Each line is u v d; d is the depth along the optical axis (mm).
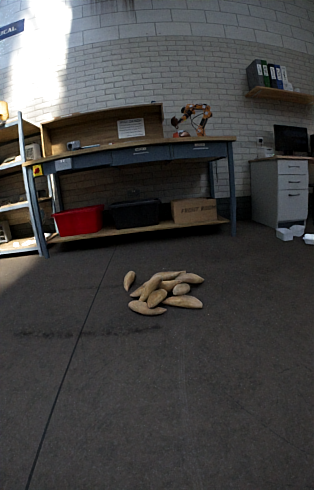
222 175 2344
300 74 2006
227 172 2341
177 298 896
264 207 2136
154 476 276
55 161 1536
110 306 960
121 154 1606
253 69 1815
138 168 2265
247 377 497
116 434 375
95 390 506
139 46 1858
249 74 1923
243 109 2137
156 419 413
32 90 1894
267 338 630
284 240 1584
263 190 2102
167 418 414
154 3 1679
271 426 341
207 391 478
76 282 1250
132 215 1905
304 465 232
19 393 469
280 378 465
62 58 1818
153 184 2327
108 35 1784
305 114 2168
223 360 578
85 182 2260
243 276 1103
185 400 460
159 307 853
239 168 2334
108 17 1704
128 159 1622
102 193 2309
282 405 385
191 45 1885
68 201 2301
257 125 2199
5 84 1820
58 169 1556
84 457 313
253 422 364
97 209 1855
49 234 2221
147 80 1990
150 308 787
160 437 365
